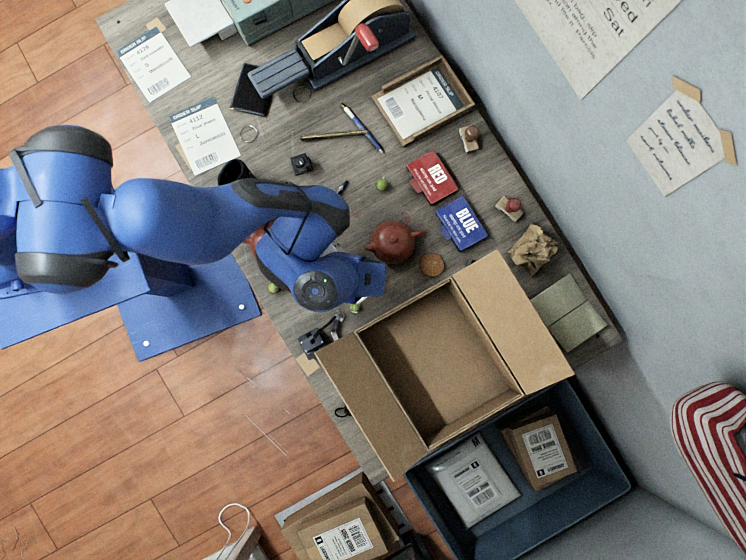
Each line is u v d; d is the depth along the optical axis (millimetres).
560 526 1923
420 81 1345
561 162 1170
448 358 1320
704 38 641
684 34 666
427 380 1317
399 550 2026
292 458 2174
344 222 1059
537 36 974
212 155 1342
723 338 969
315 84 1335
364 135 1350
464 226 1320
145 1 1363
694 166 789
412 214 1341
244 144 1346
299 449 2176
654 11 687
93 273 777
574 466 2007
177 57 1354
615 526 1823
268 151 1345
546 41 954
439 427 1311
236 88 1347
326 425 2182
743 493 894
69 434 2168
